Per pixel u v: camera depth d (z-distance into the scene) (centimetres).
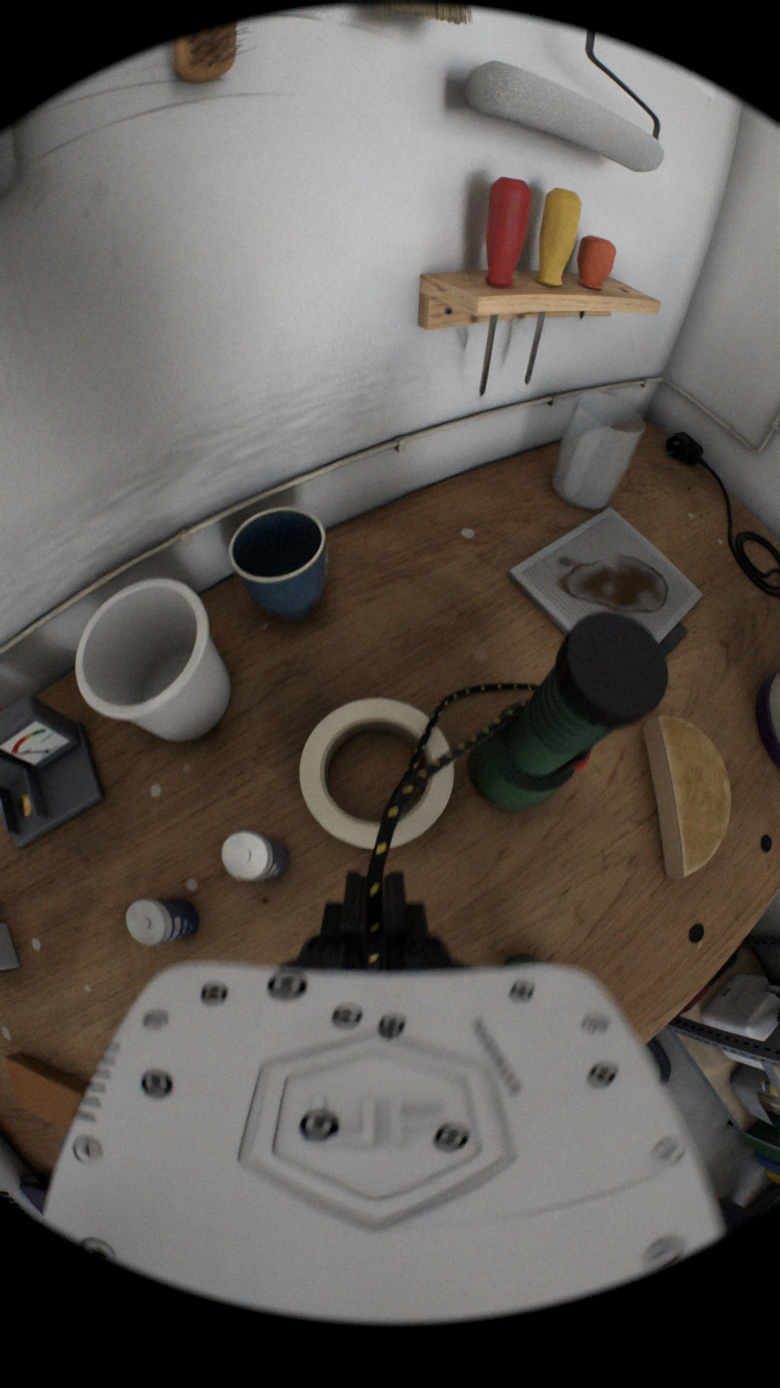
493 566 43.7
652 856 31.2
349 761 34.9
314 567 33.5
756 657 39.8
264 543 37.7
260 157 12.6
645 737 35.5
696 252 30.9
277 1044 5.6
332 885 30.6
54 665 36.3
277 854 28.3
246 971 7.6
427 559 43.8
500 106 9.6
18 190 6.0
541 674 38.5
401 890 13.8
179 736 32.9
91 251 12.8
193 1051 5.1
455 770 34.7
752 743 35.4
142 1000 6.1
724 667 39.1
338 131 12.5
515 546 44.9
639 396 55.4
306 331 26.3
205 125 8.9
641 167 14.5
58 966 25.1
